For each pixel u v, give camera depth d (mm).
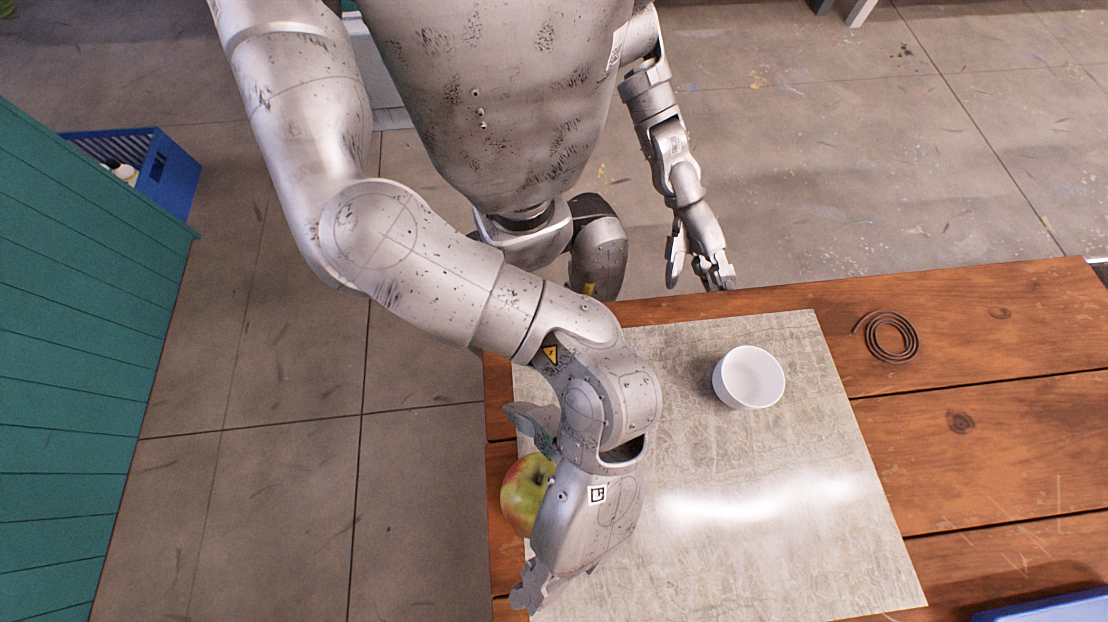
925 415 441
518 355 249
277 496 1106
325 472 1131
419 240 222
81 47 1775
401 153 1581
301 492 1111
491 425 427
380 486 1121
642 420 237
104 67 1730
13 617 838
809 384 450
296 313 1313
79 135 1354
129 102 1655
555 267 1399
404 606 1015
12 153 913
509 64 289
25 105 1637
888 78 1807
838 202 1534
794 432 429
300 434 1169
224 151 1567
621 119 1676
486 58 281
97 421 1031
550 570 259
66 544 940
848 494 407
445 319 227
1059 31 1962
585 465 243
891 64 1844
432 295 223
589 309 257
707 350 463
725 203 1521
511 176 408
